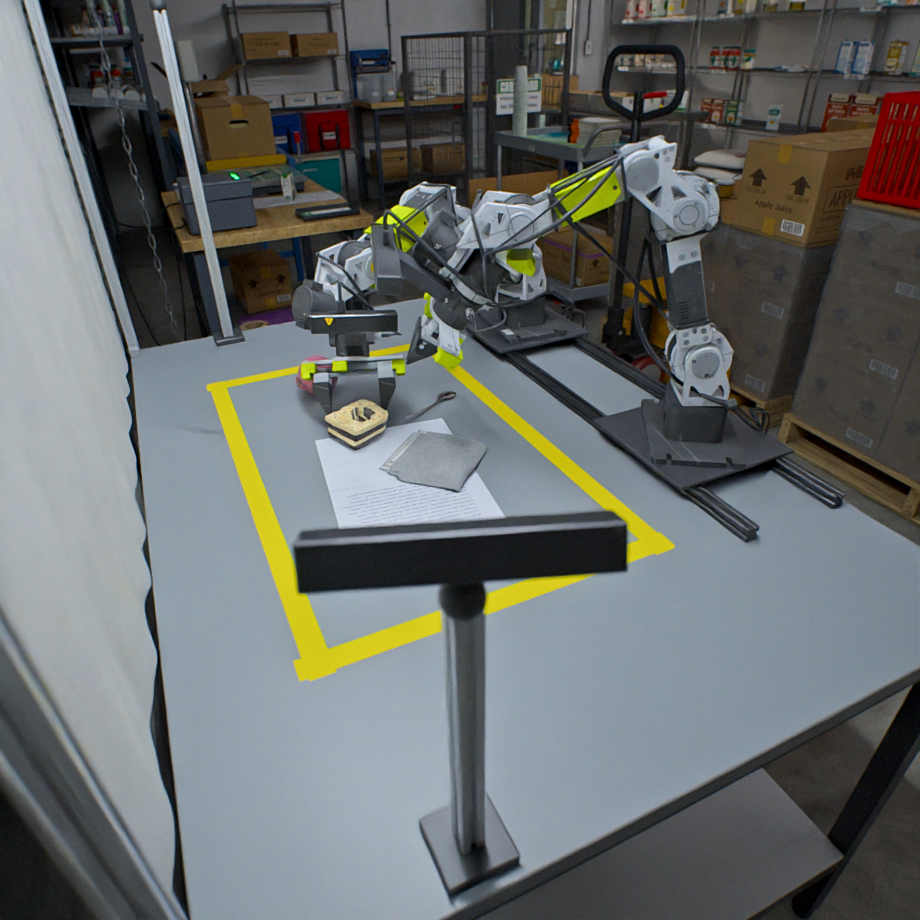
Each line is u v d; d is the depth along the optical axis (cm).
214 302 234.3
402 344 135.4
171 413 113.0
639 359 261.1
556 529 32.9
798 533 81.3
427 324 91.5
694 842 98.9
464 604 34.6
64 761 25.1
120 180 538.6
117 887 30.3
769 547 79.3
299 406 113.7
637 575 75.9
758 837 99.1
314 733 59.6
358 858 50.1
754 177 219.8
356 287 99.6
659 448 92.3
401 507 88.2
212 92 419.1
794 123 549.2
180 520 87.2
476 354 130.0
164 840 49.0
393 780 55.5
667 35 648.1
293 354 132.8
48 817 26.2
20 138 70.2
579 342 129.6
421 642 68.4
